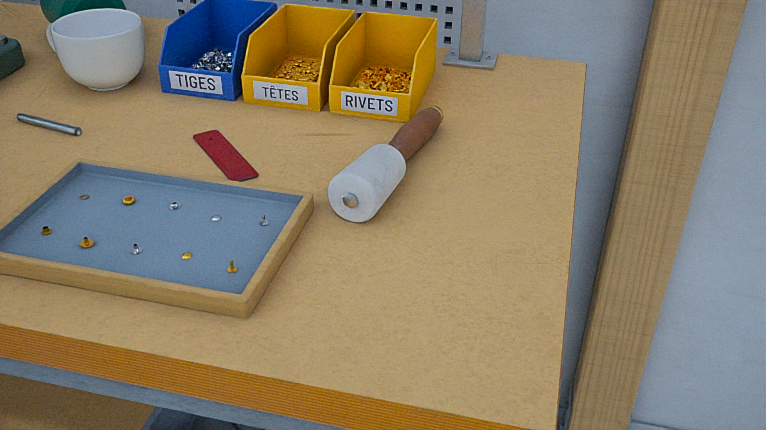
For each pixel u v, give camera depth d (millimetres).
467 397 555
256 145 864
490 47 1244
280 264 679
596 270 1429
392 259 691
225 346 596
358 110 920
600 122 1268
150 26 1171
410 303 641
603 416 1496
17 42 1022
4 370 673
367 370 576
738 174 1258
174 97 965
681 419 1576
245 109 939
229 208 744
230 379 581
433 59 1013
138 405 1326
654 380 1538
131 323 616
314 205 763
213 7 1068
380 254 697
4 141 864
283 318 624
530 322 623
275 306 636
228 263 672
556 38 1209
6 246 688
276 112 934
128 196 753
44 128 891
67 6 1030
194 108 940
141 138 874
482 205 767
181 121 911
